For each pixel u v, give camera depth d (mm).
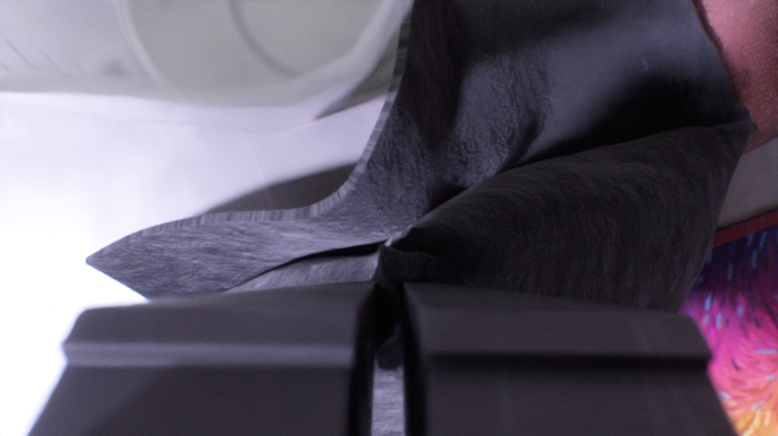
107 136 232
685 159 200
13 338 238
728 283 233
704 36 214
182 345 55
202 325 57
